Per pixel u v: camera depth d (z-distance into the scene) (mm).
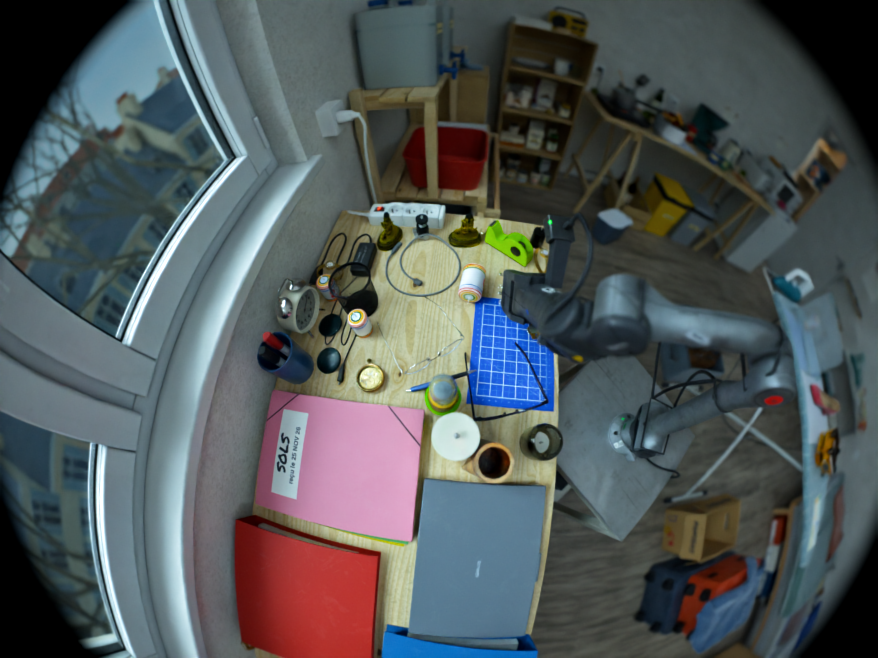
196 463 277
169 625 129
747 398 196
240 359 418
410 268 627
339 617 317
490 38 1025
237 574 307
